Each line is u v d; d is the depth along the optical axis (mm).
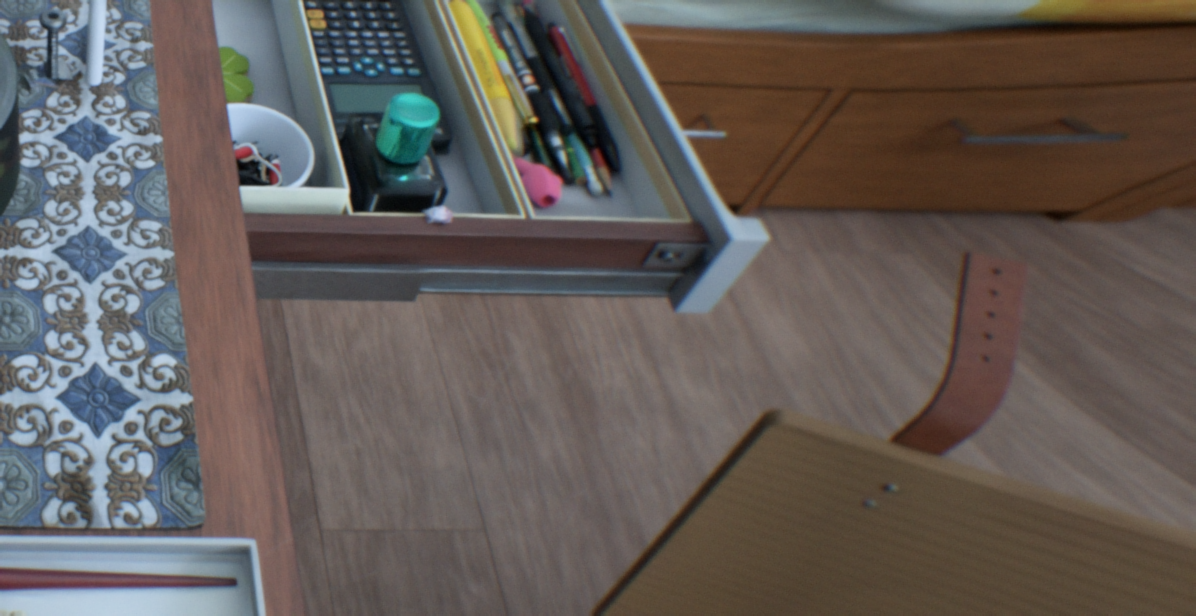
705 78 1259
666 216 563
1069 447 1233
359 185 566
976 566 670
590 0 656
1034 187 1419
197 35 509
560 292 556
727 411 1240
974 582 678
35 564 323
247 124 594
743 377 1275
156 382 371
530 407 1238
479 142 596
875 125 1322
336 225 525
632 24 1224
